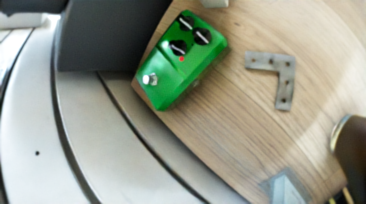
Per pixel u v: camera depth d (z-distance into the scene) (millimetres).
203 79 154
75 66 141
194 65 121
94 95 172
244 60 124
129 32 180
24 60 95
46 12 63
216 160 160
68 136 99
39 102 92
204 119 162
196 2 139
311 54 79
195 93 163
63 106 119
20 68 82
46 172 54
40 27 188
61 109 114
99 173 94
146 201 97
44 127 81
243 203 143
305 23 74
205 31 104
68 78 157
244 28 117
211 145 161
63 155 80
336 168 57
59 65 116
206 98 156
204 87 155
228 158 150
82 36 121
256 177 130
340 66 55
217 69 143
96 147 114
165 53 137
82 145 104
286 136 108
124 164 120
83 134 115
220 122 151
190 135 177
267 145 121
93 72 213
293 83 95
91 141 116
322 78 75
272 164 118
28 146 52
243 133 137
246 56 119
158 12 189
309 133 90
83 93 159
